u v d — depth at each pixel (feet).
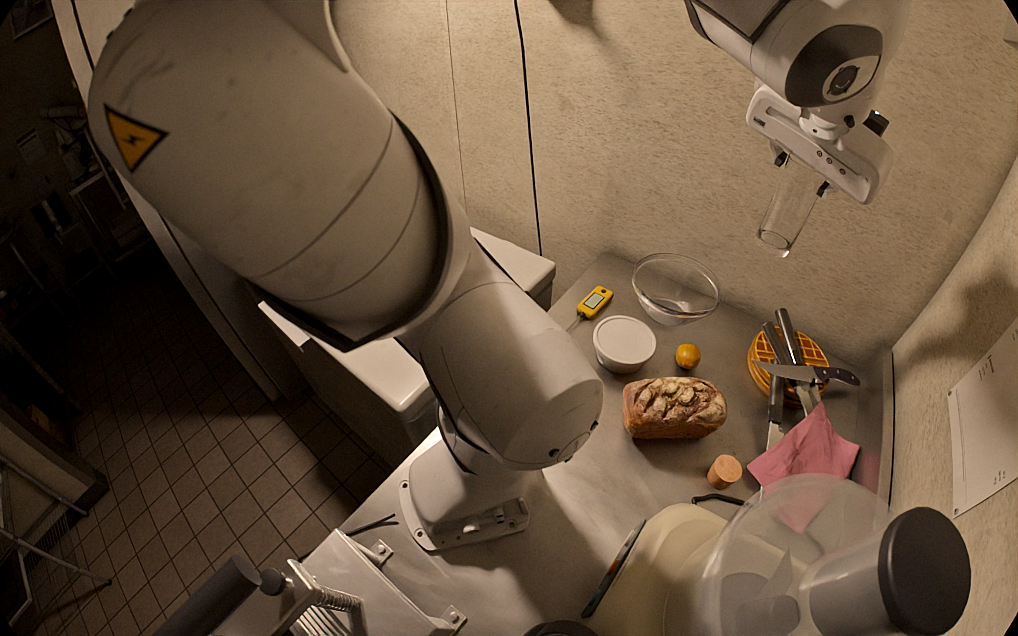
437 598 1.481
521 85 2.729
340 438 5.161
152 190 0.349
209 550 3.904
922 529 0.425
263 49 0.331
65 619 2.630
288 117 0.373
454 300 0.949
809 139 1.249
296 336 2.828
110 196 8.068
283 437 5.142
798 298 2.355
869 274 1.924
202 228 0.403
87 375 5.793
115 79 0.250
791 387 2.052
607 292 2.734
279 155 0.382
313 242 0.469
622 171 2.681
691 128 2.184
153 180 0.337
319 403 5.563
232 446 4.993
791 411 2.060
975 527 0.721
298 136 0.389
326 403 5.293
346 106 0.432
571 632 0.784
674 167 2.417
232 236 0.419
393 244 0.546
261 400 5.578
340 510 4.446
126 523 3.934
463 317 0.909
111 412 5.236
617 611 1.028
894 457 1.501
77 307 7.351
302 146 0.396
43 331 6.731
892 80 1.277
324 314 0.596
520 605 1.461
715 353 2.397
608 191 2.859
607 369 2.336
